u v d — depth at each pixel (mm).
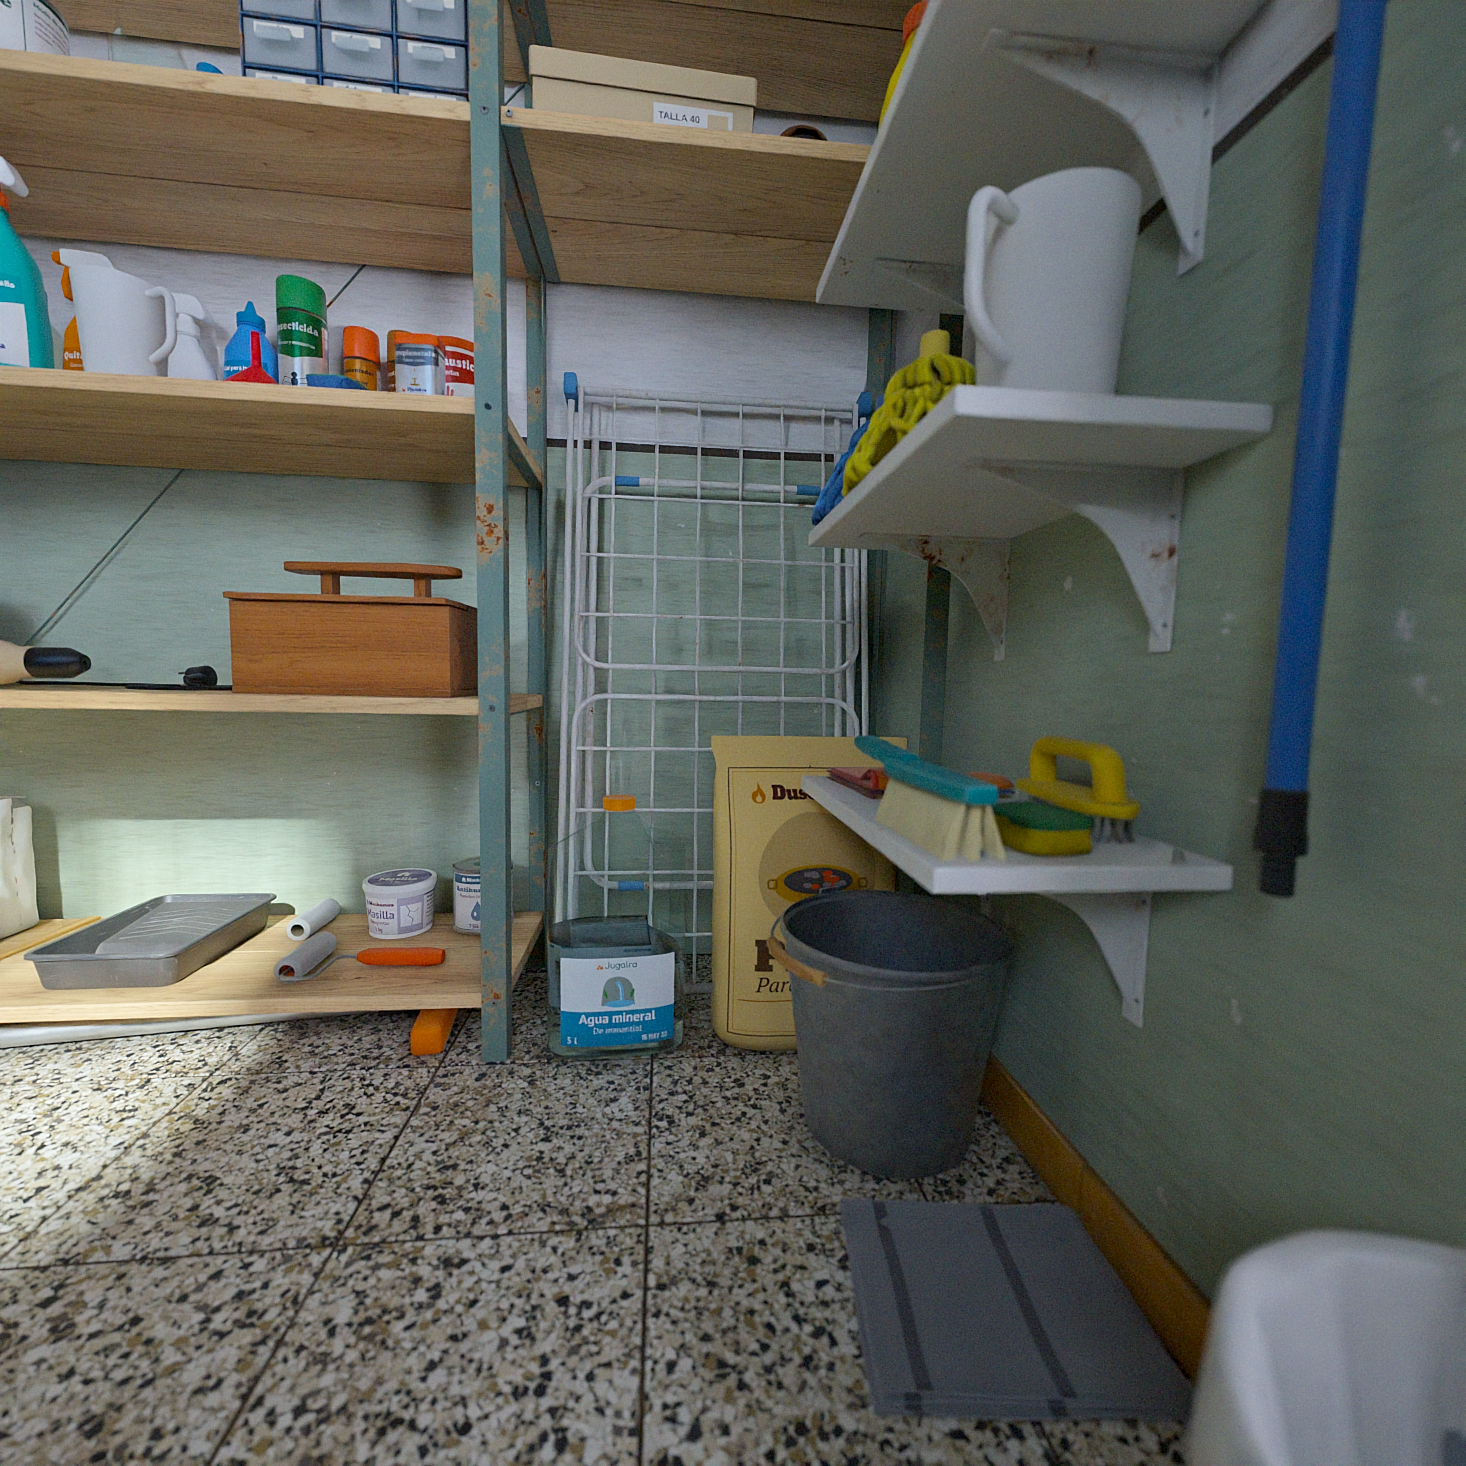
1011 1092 835
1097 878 514
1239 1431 233
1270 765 442
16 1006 917
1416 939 401
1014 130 629
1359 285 438
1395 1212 411
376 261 1180
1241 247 528
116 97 858
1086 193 508
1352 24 399
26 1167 762
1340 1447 293
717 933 1028
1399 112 417
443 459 1102
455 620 994
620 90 937
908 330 1249
